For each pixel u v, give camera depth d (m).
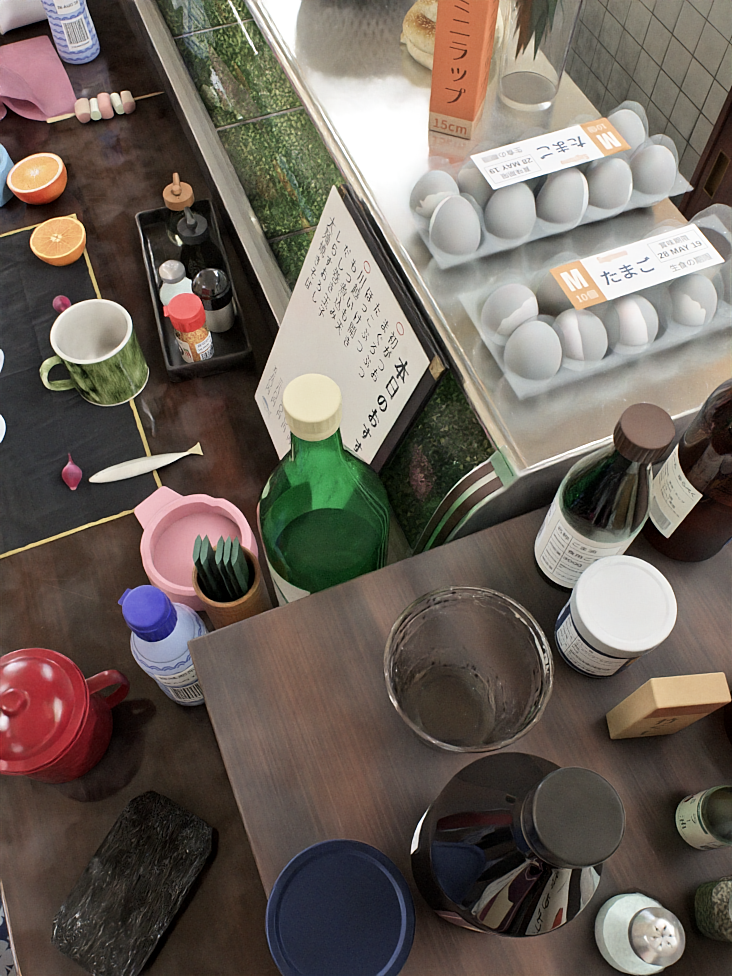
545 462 0.597
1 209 1.102
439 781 0.539
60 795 0.749
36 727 0.661
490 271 0.683
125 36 1.285
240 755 0.547
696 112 2.188
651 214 0.716
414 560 0.614
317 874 0.411
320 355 0.795
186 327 0.902
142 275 1.046
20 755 0.658
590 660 0.544
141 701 0.791
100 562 0.859
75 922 0.673
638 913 0.453
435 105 0.740
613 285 0.590
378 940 0.397
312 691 0.567
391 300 0.670
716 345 0.648
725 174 1.831
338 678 0.572
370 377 0.717
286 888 0.407
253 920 0.702
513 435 0.607
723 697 0.466
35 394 0.958
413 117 0.775
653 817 0.529
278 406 0.900
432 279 0.678
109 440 0.928
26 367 0.976
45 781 0.732
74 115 1.178
